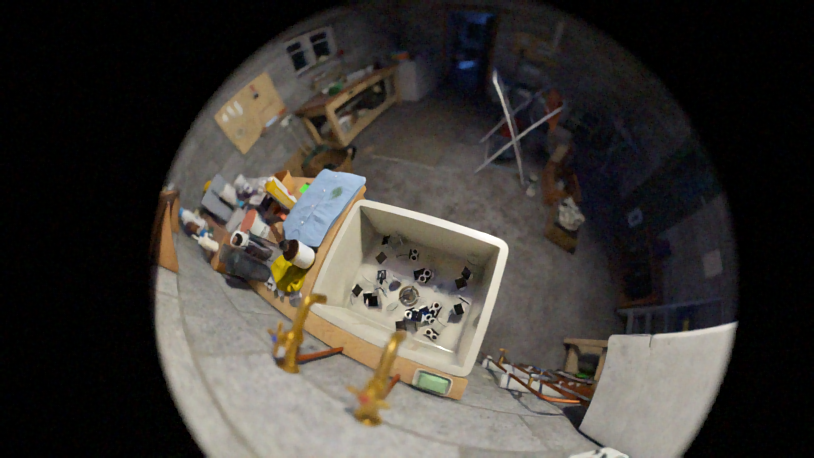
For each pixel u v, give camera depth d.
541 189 1.709
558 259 1.532
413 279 0.796
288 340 0.249
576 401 0.429
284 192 0.509
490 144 1.850
